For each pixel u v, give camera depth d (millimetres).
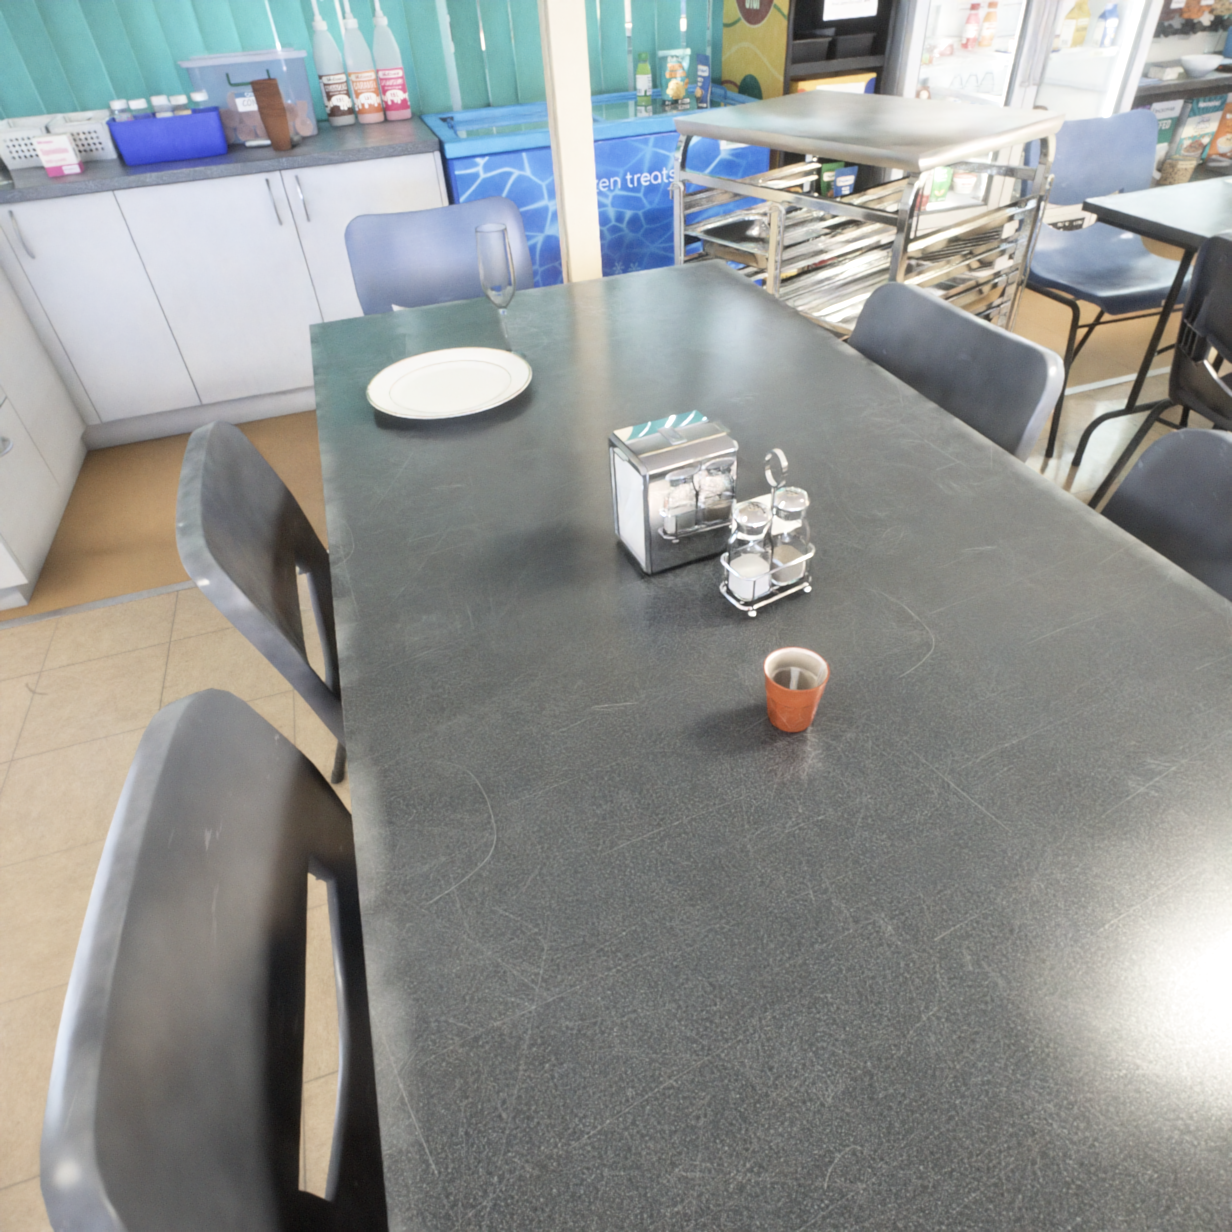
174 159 2505
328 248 2674
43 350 2574
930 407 1198
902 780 682
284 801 766
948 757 698
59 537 2438
